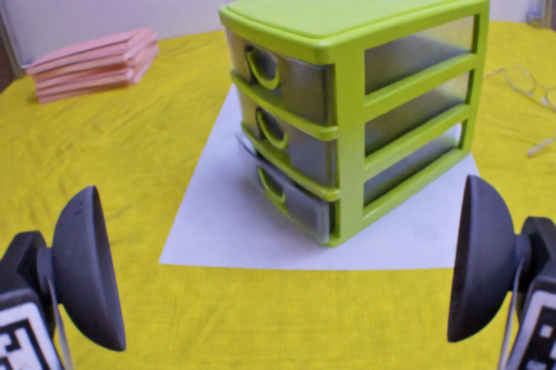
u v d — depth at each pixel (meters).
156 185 0.418
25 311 0.053
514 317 0.253
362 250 0.324
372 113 0.269
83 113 0.578
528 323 0.055
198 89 0.576
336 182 0.290
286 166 0.317
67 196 0.422
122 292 0.314
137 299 0.308
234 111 0.513
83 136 0.521
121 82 0.623
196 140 0.473
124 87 0.625
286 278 0.312
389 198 0.345
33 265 0.074
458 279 0.103
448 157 0.378
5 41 0.733
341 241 0.328
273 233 0.349
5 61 0.924
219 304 0.299
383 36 0.238
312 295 0.297
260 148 0.343
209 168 0.429
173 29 0.775
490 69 0.548
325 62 0.224
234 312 0.293
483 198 0.075
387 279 0.300
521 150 0.396
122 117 0.545
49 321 0.076
